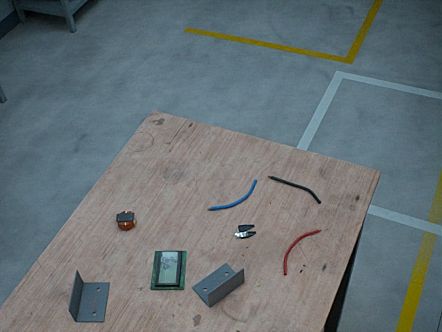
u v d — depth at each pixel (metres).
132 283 1.056
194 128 1.322
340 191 1.135
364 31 2.939
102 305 1.029
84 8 3.512
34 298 1.064
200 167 1.234
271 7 3.218
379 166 2.296
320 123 2.513
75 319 1.009
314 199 1.130
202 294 1.016
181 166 1.244
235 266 1.050
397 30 2.909
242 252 1.069
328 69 2.764
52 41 3.299
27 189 2.489
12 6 3.406
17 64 3.186
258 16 3.172
